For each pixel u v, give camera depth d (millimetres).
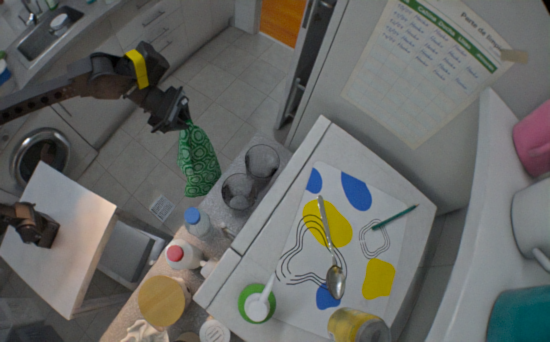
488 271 142
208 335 510
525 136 166
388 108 417
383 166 468
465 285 140
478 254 147
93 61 348
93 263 689
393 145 481
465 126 314
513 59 174
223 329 516
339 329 314
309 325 370
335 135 484
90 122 1449
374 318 277
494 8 153
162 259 654
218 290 389
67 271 652
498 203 162
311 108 576
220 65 2025
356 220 427
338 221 426
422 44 274
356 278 395
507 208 161
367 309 378
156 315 498
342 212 431
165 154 1742
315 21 984
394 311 380
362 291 388
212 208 704
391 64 341
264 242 413
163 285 519
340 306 380
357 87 432
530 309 89
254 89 1951
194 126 544
